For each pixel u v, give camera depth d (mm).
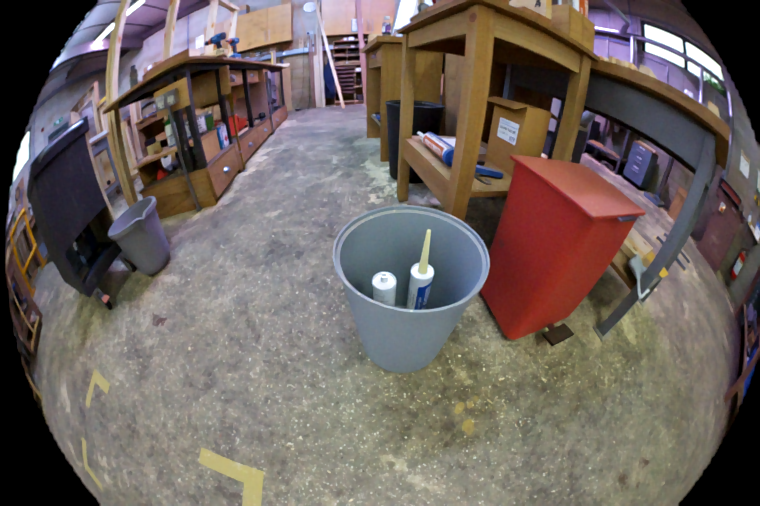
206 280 736
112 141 665
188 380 448
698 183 186
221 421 391
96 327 439
